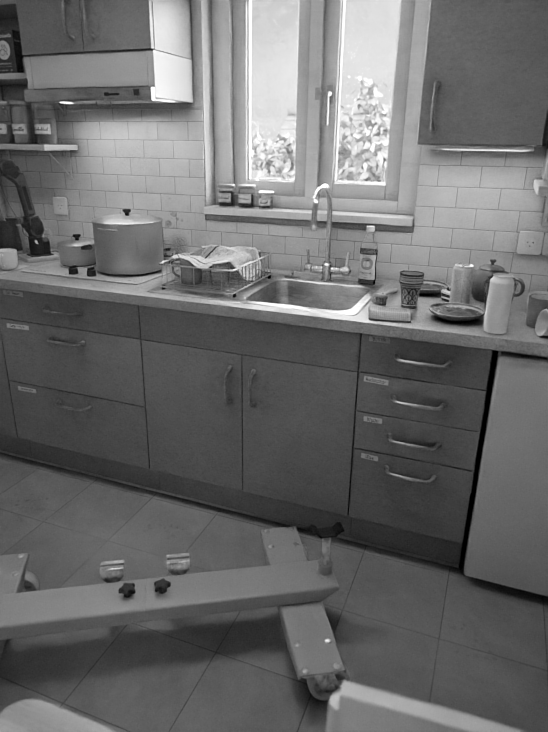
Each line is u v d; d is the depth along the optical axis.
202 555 2.116
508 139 1.751
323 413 1.998
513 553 1.877
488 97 1.735
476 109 1.756
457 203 2.153
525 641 1.766
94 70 2.202
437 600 1.921
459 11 1.692
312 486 2.113
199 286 2.149
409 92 2.176
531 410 1.708
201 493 2.409
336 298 2.284
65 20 2.169
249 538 2.210
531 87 1.687
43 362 2.411
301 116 2.381
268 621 1.827
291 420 2.055
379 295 1.957
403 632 1.793
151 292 2.112
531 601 1.922
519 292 1.969
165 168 2.546
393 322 1.796
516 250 2.130
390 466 1.968
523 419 1.725
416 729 0.586
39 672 1.641
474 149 1.888
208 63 2.385
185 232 2.612
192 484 2.411
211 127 2.484
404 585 1.984
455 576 2.029
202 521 2.306
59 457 2.657
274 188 2.522
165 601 1.632
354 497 2.062
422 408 1.811
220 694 1.583
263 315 1.916
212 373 2.115
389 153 2.301
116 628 1.793
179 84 2.282
